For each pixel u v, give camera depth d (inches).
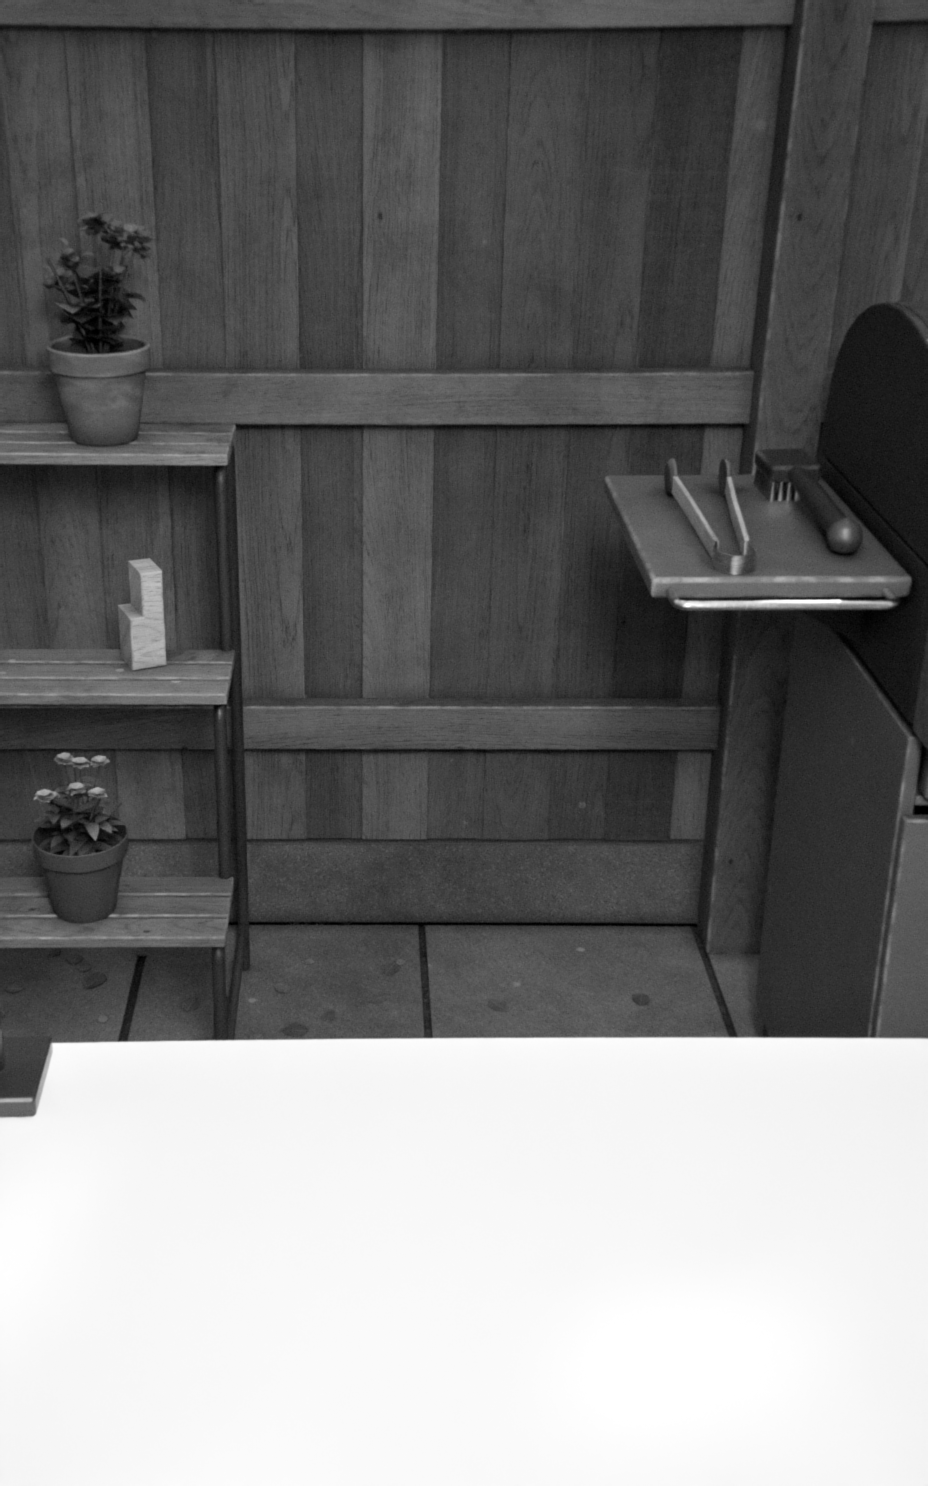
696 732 105.88
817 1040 39.15
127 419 89.12
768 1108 36.84
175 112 93.03
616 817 109.92
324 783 109.10
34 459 88.14
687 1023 102.64
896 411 72.39
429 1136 35.87
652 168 94.05
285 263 95.98
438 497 101.53
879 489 74.56
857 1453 28.65
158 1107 36.77
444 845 110.60
